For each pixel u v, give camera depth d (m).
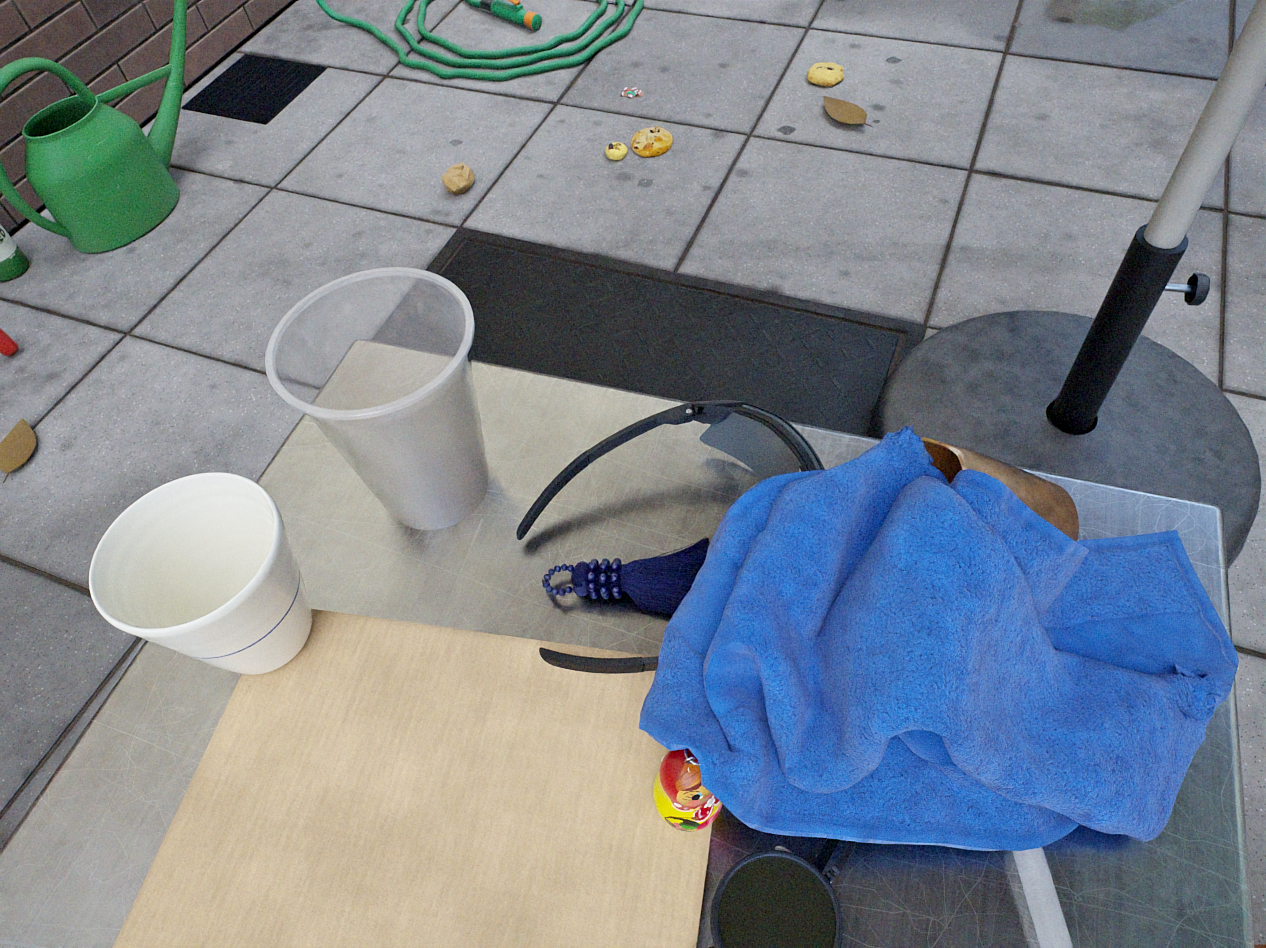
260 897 0.367
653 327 1.335
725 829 0.375
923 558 0.337
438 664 0.424
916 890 0.356
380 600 0.453
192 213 1.592
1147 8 1.777
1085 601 0.420
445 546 0.470
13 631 1.098
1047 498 0.398
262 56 1.926
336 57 1.891
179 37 1.547
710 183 1.538
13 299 1.487
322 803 0.389
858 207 1.471
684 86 1.728
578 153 1.618
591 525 0.471
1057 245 1.383
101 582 0.366
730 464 0.489
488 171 1.606
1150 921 0.343
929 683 0.318
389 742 0.403
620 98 1.718
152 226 1.564
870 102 1.649
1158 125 1.547
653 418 0.465
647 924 0.351
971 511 0.337
